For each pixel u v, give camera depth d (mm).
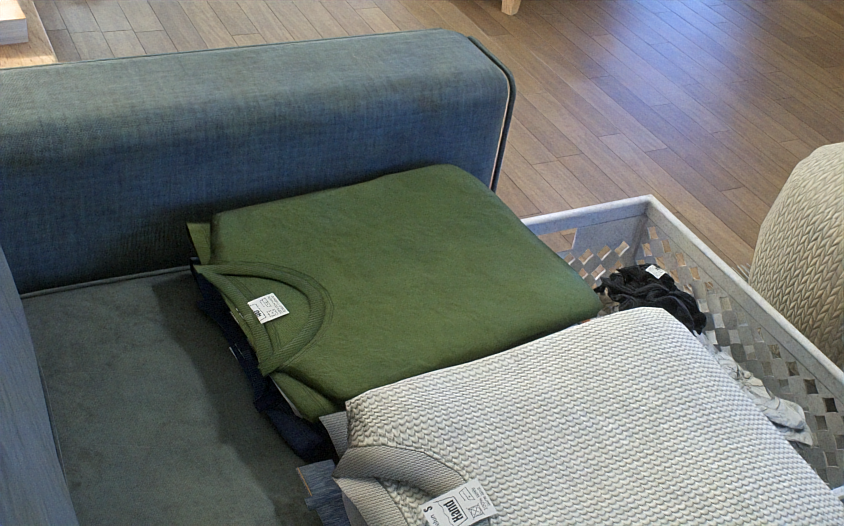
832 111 2456
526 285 918
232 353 897
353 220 969
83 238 940
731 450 686
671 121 2300
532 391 724
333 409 776
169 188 951
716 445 689
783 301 1548
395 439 694
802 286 1510
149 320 913
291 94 977
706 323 1385
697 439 693
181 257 1005
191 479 781
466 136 1085
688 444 689
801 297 1512
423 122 1046
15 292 762
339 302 878
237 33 2353
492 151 1121
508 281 923
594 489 666
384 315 867
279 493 784
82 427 806
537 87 2343
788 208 1551
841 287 1457
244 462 804
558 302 899
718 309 1440
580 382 730
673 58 2575
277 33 2381
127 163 915
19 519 352
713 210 2021
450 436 693
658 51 2597
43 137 872
